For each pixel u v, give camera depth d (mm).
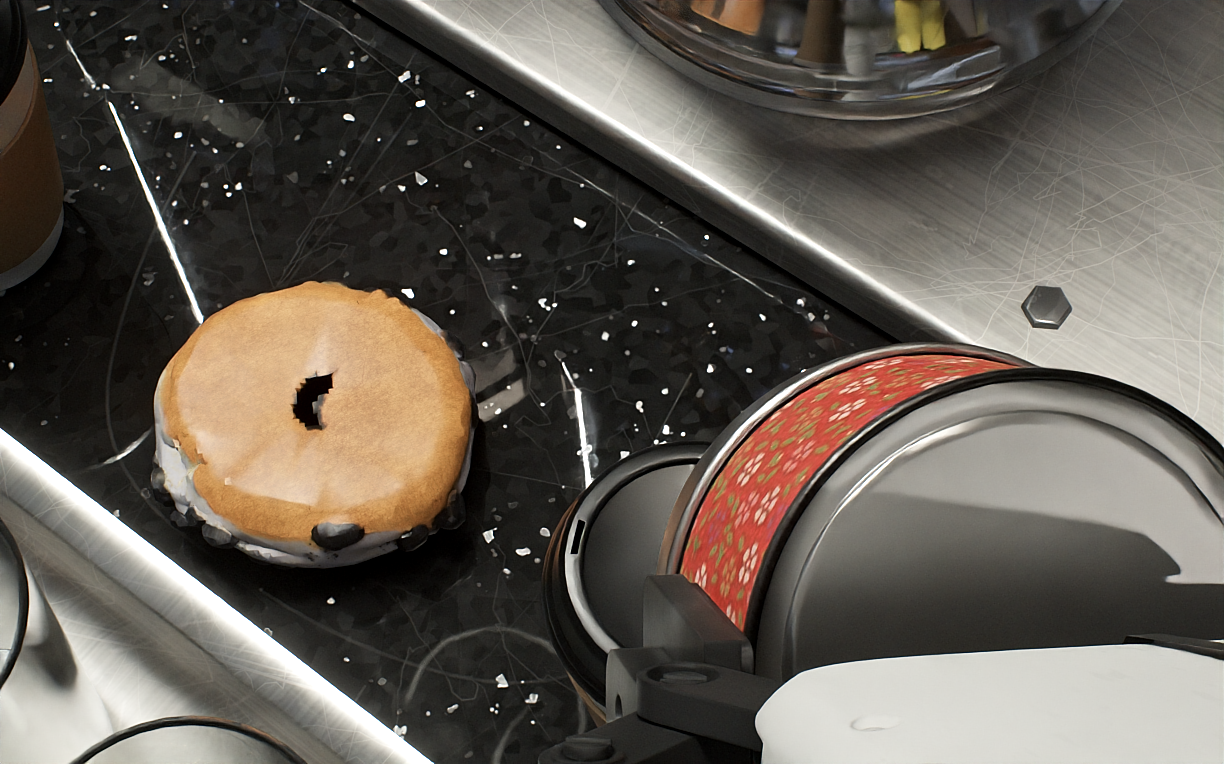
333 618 644
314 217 694
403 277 686
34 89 629
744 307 678
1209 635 357
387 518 622
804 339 674
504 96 709
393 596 646
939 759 262
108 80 716
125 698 633
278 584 649
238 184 700
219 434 630
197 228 694
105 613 640
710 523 372
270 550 628
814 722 281
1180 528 355
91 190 700
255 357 639
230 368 638
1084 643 353
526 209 693
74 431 669
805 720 283
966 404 347
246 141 706
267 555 628
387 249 689
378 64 715
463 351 649
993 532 349
